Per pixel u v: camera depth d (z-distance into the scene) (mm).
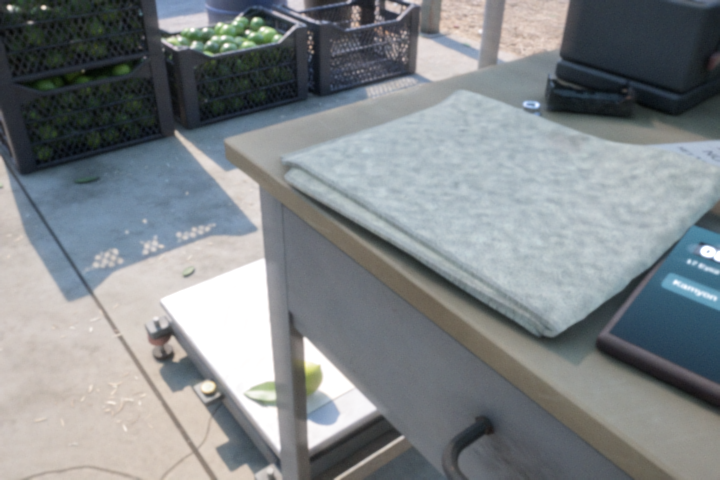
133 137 2219
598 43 636
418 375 460
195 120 2329
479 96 587
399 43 2910
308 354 1209
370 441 1143
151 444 1185
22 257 1664
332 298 529
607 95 629
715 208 467
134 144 2228
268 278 623
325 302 542
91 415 1238
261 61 2395
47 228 1790
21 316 1473
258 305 1325
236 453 1172
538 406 366
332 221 445
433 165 483
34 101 1955
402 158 491
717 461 282
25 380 1309
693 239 412
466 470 451
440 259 388
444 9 3829
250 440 1197
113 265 1643
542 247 394
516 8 3885
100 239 1740
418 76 2854
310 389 1093
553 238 403
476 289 365
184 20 3536
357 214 431
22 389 1289
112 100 2104
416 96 638
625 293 381
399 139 520
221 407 1262
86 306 1507
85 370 1336
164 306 1322
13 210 1856
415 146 509
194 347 1231
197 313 1301
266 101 2548
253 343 1231
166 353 1368
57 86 2047
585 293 359
